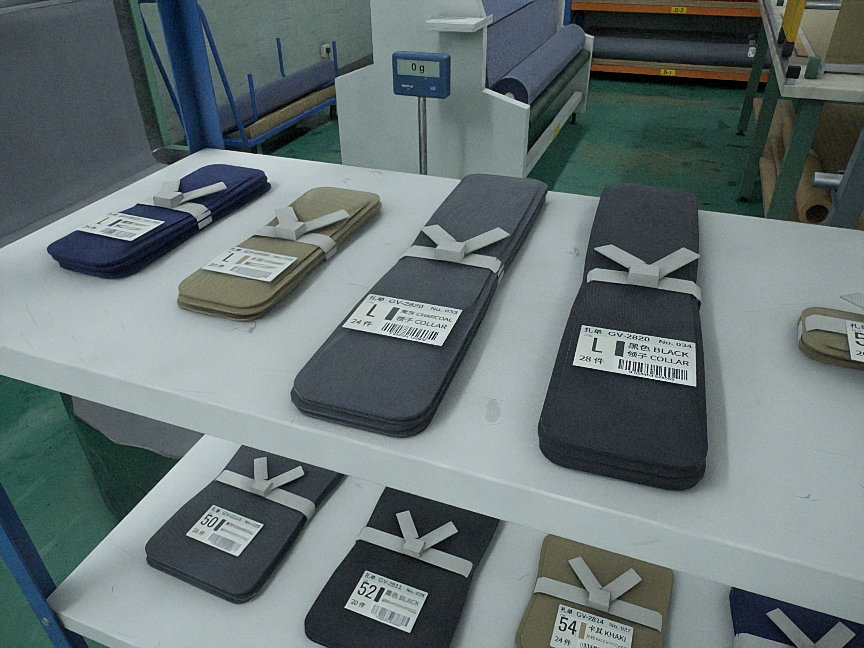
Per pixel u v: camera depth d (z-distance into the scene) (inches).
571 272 24.07
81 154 112.29
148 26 140.88
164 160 130.54
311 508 35.76
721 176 144.41
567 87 173.55
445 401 18.05
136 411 19.72
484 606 31.38
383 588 31.32
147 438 56.73
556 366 17.95
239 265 23.10
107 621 30.99
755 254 25.06
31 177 104.35
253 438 18.28
